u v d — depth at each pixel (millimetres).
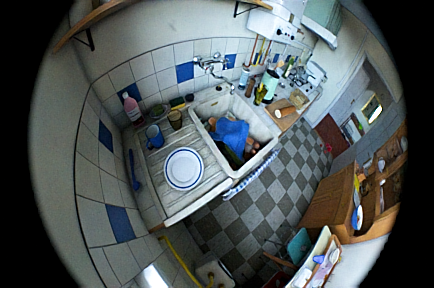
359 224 318
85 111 222
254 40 699
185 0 297
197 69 657
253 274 843
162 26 347
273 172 1533
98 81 298
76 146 151
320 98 1712
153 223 394
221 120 837
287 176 1524
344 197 651
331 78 1311
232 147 731
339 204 665
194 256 671
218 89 820
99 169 245
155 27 331
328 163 1747
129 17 218
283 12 353
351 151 1216
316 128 2190
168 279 234
